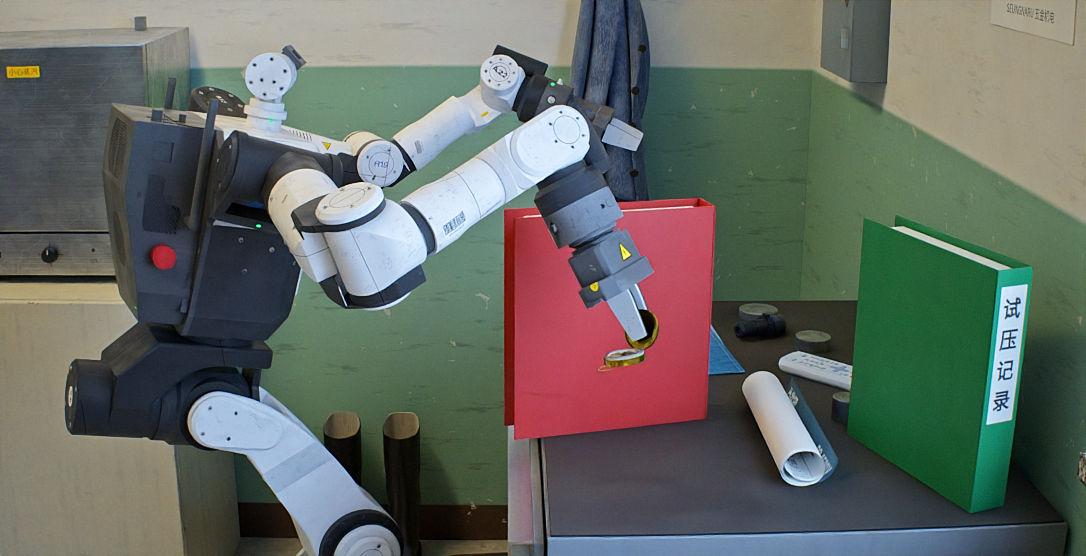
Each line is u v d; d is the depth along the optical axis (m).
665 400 1.861
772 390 1.860
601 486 1.665
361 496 2.071
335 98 3.007
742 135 3.053
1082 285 1.547
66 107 2.566
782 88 3.026
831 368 2.032
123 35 2.732
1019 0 1.734
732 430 1.846
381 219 1.449
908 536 1.543
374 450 3.236
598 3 2.836
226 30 2.959
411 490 3.086
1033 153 1.704
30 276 2.720
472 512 3.286
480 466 3.254
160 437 1.903
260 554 3.204
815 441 1.757
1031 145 1.711
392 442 3.045
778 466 1.669
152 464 2.643
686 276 1.821
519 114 2.245
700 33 2.989
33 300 2.561
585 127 1.554
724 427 1.857
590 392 1.823
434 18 2.965
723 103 3.033
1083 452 1.477
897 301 1.692
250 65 1.836
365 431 3.222
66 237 2.636
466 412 3.215
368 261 1.455
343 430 3.161
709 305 1.843
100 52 2.539
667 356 1.844
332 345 3.162
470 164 1.521
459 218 1.484
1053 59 1.628
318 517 2.044
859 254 2.612
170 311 1.820
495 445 3.240
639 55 2.843
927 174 2.170
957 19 2.001
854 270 2.651
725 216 3.103
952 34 2.027
